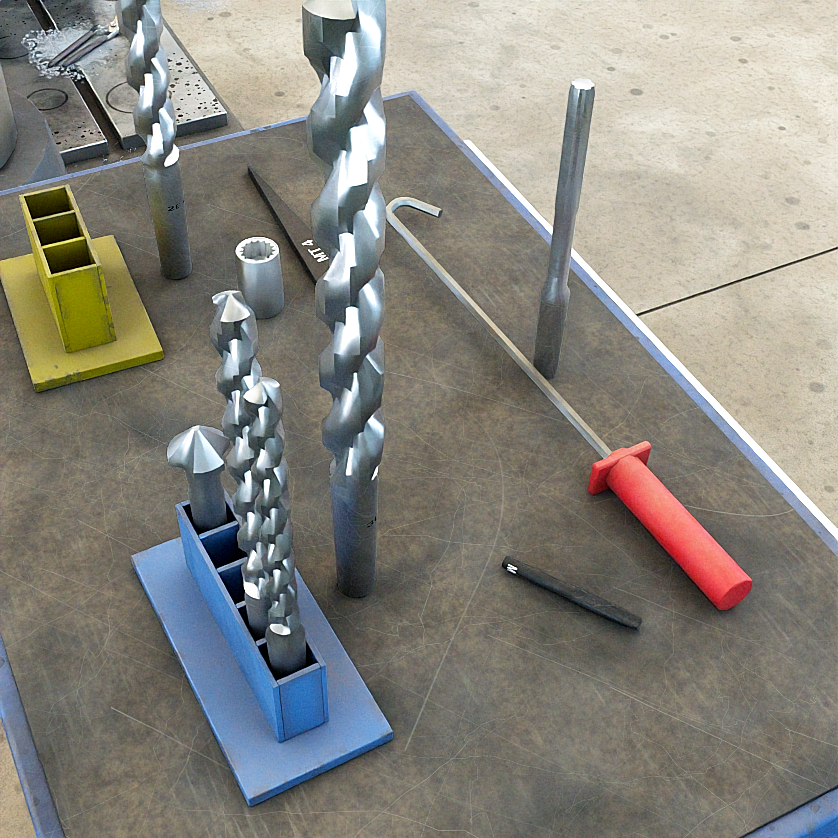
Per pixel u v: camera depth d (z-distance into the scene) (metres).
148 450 0.725
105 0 2.693
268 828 0.560
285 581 0.510
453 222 0.892
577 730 0.600
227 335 0.435
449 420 0.749
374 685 0.616
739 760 0.591
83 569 0.662
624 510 0.701
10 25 2.605
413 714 0.604
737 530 0.693
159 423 0.741
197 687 0.603
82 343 0.771
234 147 0.954
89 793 0.570
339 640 0.634
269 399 0.436
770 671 0.627
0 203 0.896
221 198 0.906
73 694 0.607
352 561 0.630
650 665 0.628
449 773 0.582
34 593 0.650
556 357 0.764
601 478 0.699
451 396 0.764
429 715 0.604
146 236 0.871
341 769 0.582
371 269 0.491
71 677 0.614
